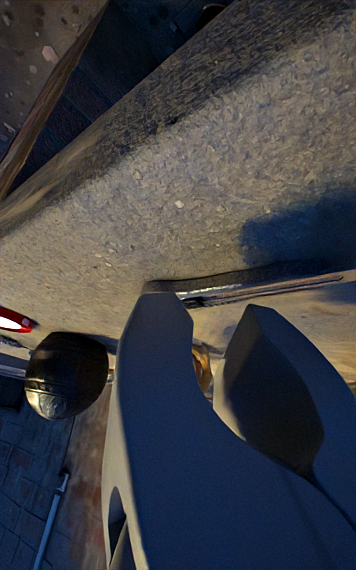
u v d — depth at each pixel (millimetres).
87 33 675
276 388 113
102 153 136
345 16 68
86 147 158
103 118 161
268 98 83
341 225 122
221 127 94
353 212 114
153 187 122
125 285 214
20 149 581
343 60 72
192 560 57
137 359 93
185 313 121
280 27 83
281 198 115
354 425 88
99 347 383
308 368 104
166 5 689
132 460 69
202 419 80
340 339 232
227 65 94
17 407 1568
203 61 107
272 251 146
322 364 108
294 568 59
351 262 143
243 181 111
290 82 79
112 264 188
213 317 239
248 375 130
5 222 208
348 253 137
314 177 103
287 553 61
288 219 124
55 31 777
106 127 150
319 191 108
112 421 89
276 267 151
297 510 67
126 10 711
